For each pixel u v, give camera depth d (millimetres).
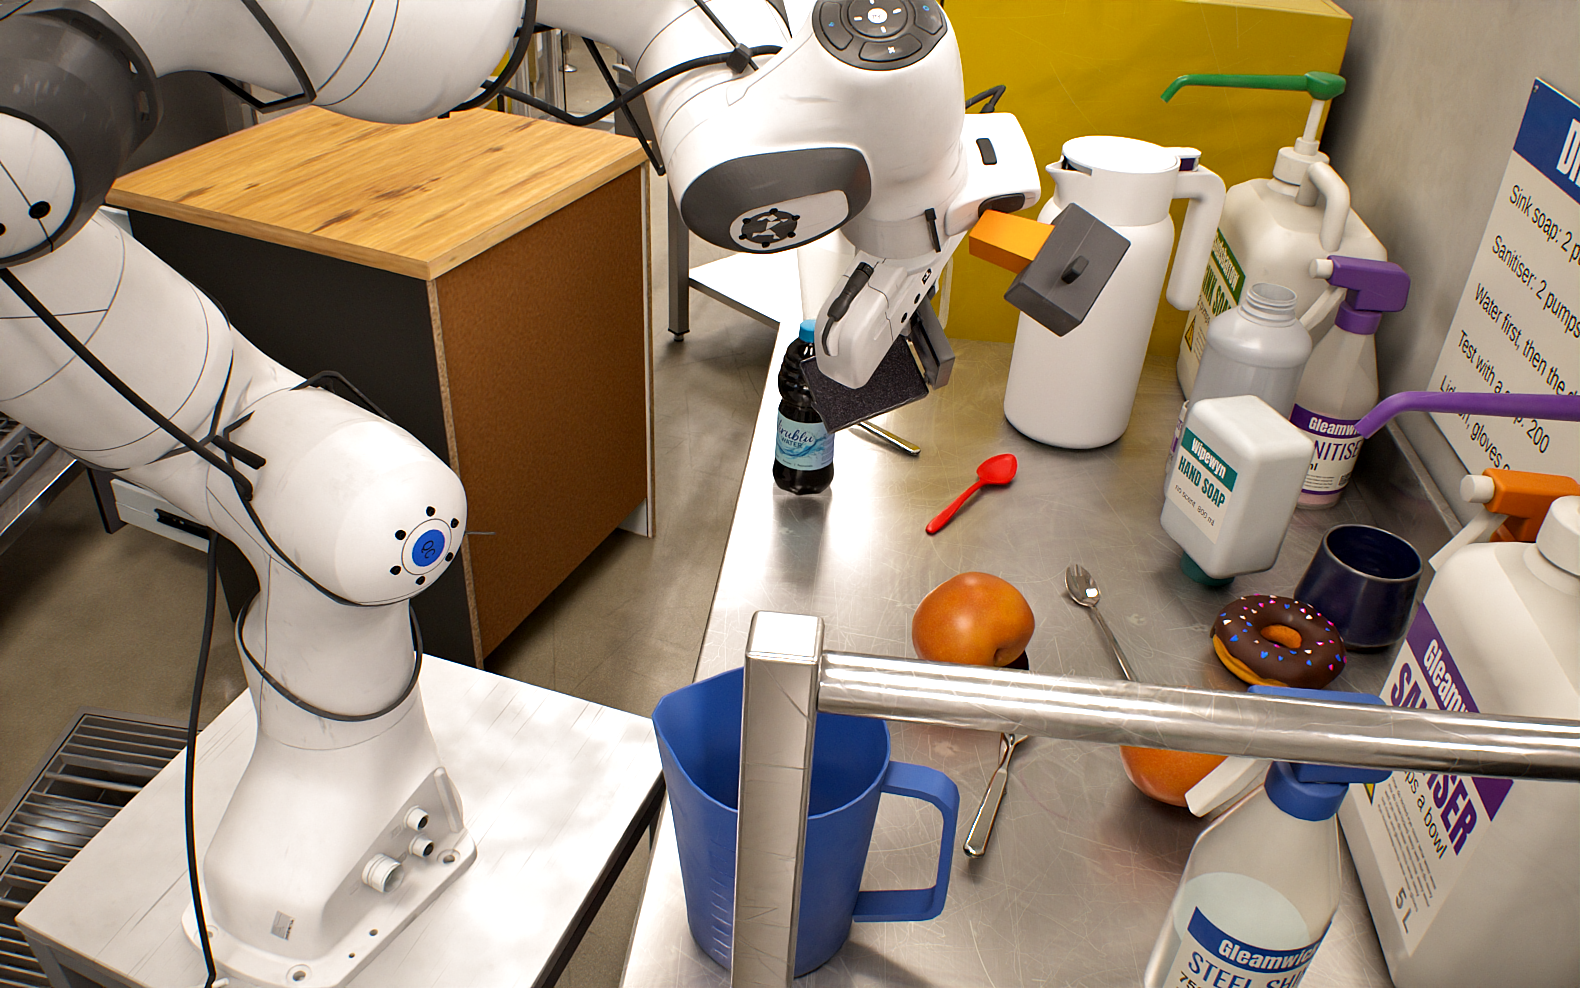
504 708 1037
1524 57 930
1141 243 1073
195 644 2126
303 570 671
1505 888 609
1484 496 734
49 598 2200
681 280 3128
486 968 825
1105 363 1136
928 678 394
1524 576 657
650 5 680
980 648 852
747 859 440
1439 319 1059
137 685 2029
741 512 1076
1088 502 1122
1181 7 1247
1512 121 947
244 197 1709
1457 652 664
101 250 548
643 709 2057
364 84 507
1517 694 602
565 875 895
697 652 2187
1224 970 618
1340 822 801
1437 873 654
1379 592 920
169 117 2685
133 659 2082
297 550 662
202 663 741
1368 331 1046
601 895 915
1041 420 1184
